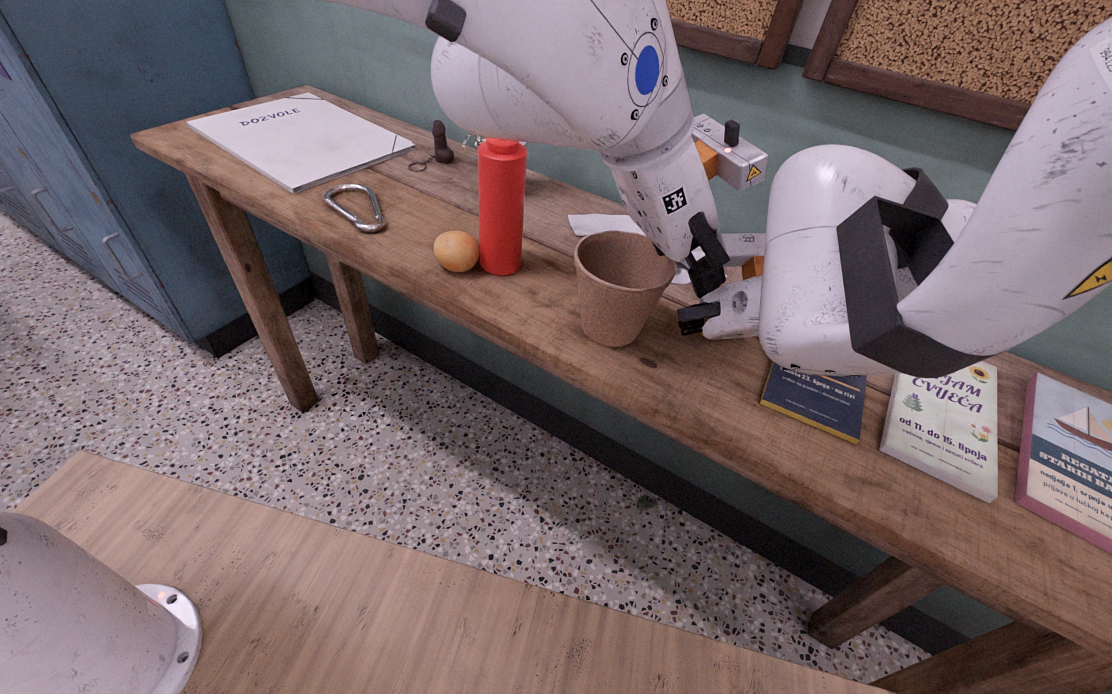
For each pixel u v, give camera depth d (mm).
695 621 1075
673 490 1229
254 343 1522
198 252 1274
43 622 300
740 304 461
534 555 1144
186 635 429
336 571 486
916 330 225
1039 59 488
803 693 448
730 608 1100
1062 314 209
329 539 507
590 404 1210
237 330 1480
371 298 1488
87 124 983
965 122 553
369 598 472
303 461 1259
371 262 662
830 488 473
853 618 960
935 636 1033
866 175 287
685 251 424
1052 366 642
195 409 1339
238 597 463
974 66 514
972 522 460
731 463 598
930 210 300
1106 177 167
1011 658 525
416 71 918
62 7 886
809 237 293
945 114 558
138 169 1087
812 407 531
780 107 640
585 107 226
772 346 306
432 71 294
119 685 368
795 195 305
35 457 1205
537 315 609
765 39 588
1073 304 204
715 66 653
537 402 1329
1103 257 186
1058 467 493
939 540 445
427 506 1204
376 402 1407
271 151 821
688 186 380
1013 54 495
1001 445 528
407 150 885
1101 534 445
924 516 460
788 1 557
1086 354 615
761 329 317
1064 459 501
